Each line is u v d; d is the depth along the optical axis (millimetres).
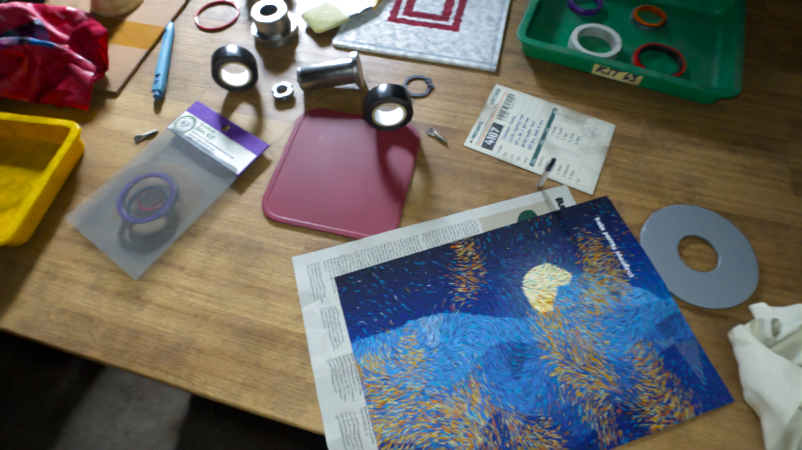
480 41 506
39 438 1094
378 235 391
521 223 394
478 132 446
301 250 390
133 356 350
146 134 456
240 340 354
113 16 551
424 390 330
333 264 382
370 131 449
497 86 475
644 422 315
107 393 1142
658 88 458
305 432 1086
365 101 417
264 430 1091
